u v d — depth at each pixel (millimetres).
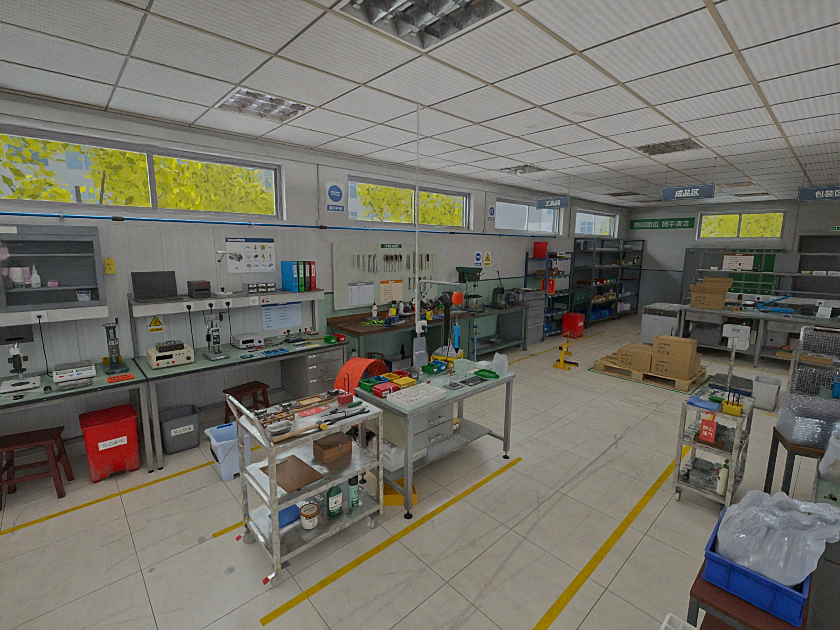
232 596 2029
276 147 4168
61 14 1847
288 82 2599
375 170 4990
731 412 2536
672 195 4976
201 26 1940
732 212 9242
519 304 6855
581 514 2677
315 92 2764
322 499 2481
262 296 3968
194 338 3857
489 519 2620
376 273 5217
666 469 3230
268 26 1932
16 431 3079
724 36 1979
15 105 2831
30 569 2184
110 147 3330
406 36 2060
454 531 2506
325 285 4764
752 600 1395
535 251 7665
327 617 1920
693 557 2315
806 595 1290
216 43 2103
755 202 8857
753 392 4485
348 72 2441
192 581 2117
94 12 1830
